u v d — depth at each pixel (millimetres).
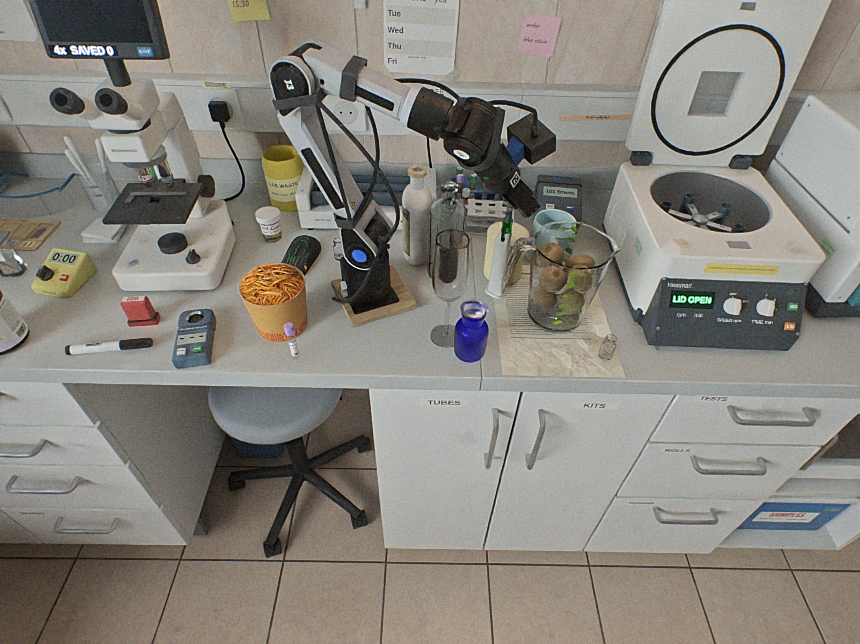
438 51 1080
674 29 906
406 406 973
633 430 1025
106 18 776
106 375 880
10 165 1268
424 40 1066
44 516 1320
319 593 1467
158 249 1020
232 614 1425
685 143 1030
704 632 1423
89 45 794
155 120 891
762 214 985
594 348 931
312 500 1658
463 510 1283
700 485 1183
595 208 1251
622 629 1423
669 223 919
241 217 1189
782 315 894
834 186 943
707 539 1397
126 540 1426
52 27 779
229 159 1254
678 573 1529
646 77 959
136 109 802
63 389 941
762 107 984
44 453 1101
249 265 1071
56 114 1147
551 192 1173
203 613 1425
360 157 1254
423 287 1036
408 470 1144
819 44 1071
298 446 1494
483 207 1153
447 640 1394
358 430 1844
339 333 942
